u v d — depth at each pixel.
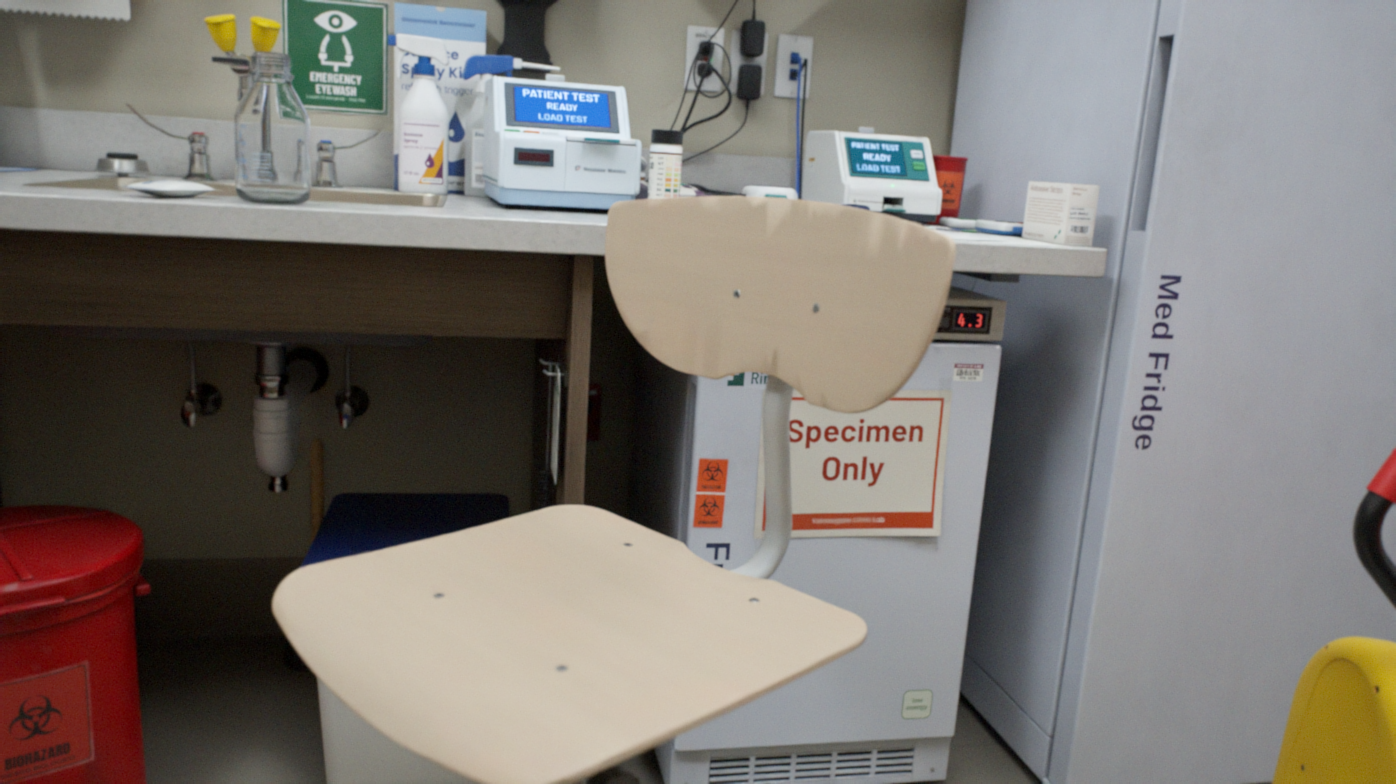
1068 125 1.667
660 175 1.503
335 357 2.007
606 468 2.162
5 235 1.294
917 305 0.948
